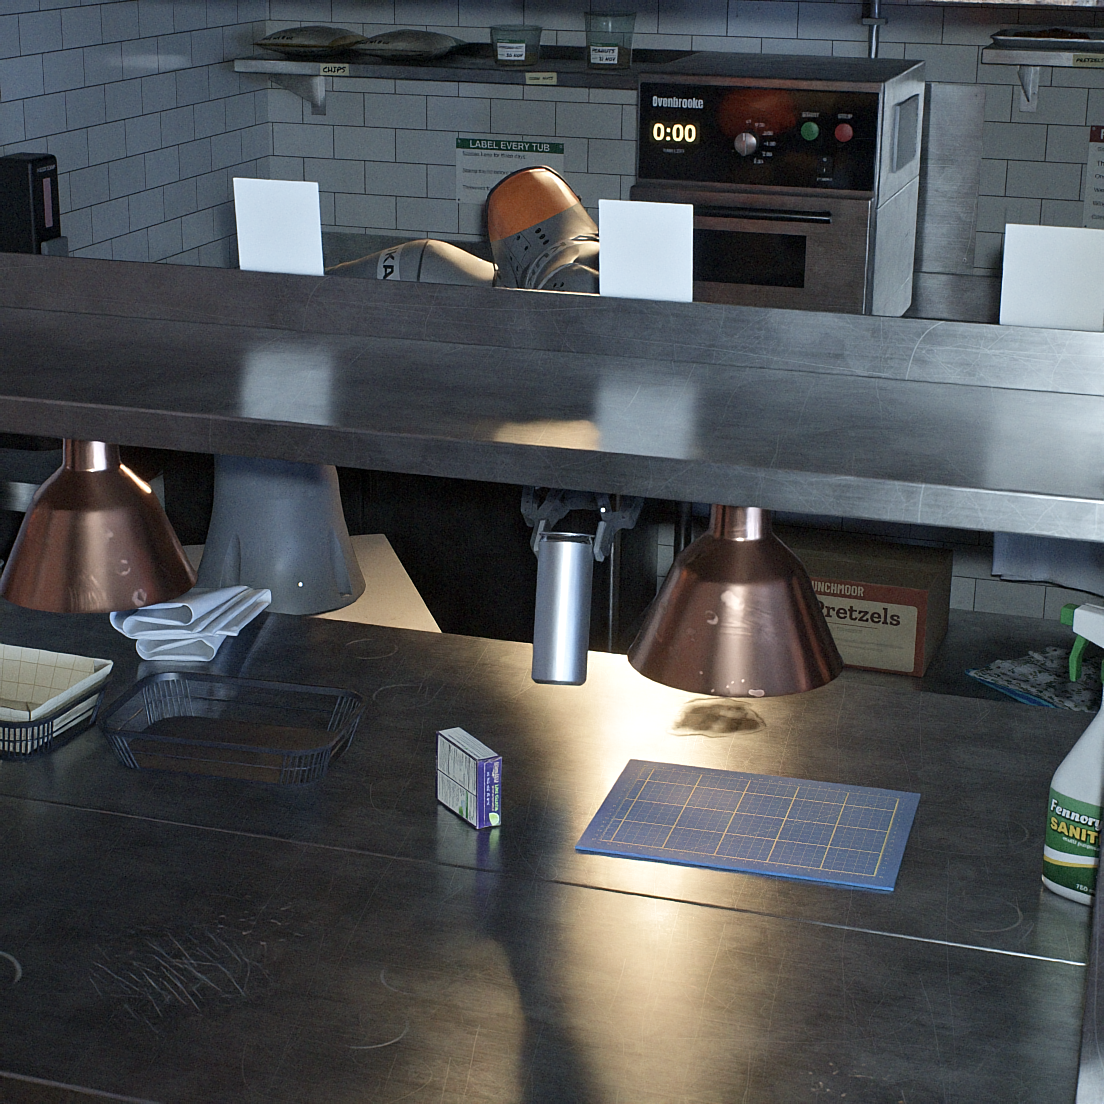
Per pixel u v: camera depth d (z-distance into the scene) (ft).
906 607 14.510
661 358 5.837
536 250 8.552
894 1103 5.363
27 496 12.079
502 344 5.968
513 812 6.980
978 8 14.856
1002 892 6.475
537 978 5.945
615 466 4.926
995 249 15.289
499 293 5.928
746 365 5.769
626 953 6.087
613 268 5.812
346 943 6.124
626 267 5.800
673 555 16.445
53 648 8.373
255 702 7.863
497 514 14.564
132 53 14.591
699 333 5.784
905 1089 5.425
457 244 16.433
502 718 7.744
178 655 8.258
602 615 14.610
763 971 5.996
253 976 5.936
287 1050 5.569
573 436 5.057
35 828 6.822
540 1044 5.613
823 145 13.481
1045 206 15.097
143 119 14.833
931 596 14.573
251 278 6.147
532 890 6.453
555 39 15.837
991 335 5.545
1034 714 7.838
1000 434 5.121
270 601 8.815
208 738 7.504
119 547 5.891
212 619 8.252
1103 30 14.608
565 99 15.943
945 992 5.895
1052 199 15.069
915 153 14.658
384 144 16.482
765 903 6.389
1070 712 7.861
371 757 7.394
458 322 5.990
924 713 7.836
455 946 6.114
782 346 5.724
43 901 6.346
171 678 7.697
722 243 13.727
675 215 5.701
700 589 5.373
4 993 5.830
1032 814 7.010
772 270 13.677
